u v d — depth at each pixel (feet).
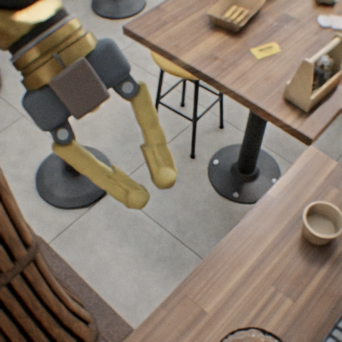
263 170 6.174
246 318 1.947
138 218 5.734
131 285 5.219
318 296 2.012
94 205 5.823
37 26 1.038
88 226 5.645
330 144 6.543
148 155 1.270
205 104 6.916
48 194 5.801
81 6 8.349
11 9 1.024
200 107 6.876
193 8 4.253
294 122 3.430
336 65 3.580
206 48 3.903
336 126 6.755
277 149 6.451
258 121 5.179
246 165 5.861
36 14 1.062
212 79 3.697
